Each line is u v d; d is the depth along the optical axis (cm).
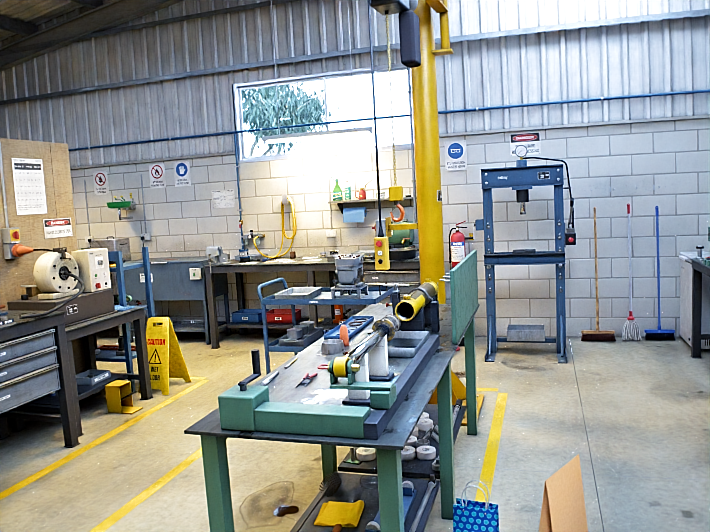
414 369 223.6
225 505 193.0
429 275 410.0
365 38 637.1
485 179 549.6
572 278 605.0
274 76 669.2
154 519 292.4
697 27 545.3
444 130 624.8
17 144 437.9
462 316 299.0
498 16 595.8
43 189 461.3
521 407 420.5
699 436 350.4
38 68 763.9
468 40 607.0
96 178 755.4
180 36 699.5
